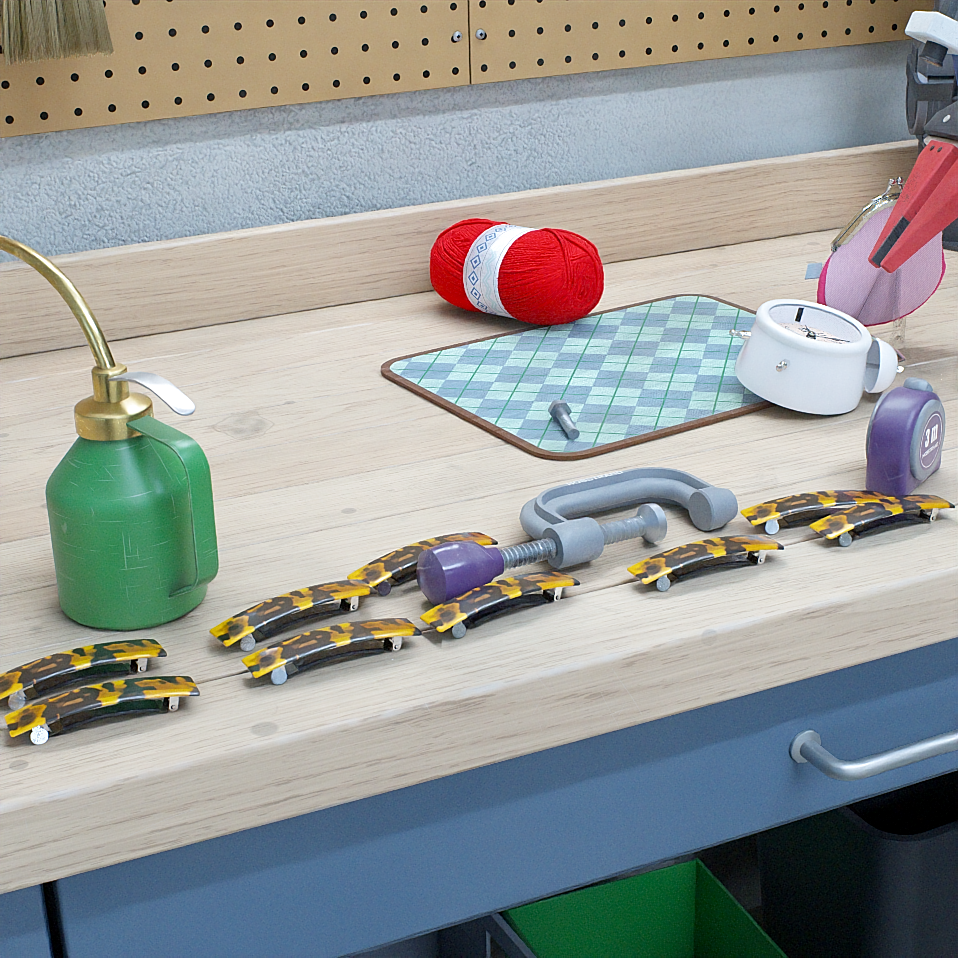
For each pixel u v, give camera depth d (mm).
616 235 1506
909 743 1004
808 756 957
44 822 768
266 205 1413
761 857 1642
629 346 1297
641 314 1368
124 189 1360
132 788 781
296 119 1399
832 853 1521
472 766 857
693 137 1559
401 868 880
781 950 1549
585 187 1478
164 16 1303
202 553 880
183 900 832
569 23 1444
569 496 1007
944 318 1352
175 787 790
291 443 1144
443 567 904
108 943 822
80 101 1298
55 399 1233
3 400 1235
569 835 919
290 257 1387
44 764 788
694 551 942
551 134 1499
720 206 1540
